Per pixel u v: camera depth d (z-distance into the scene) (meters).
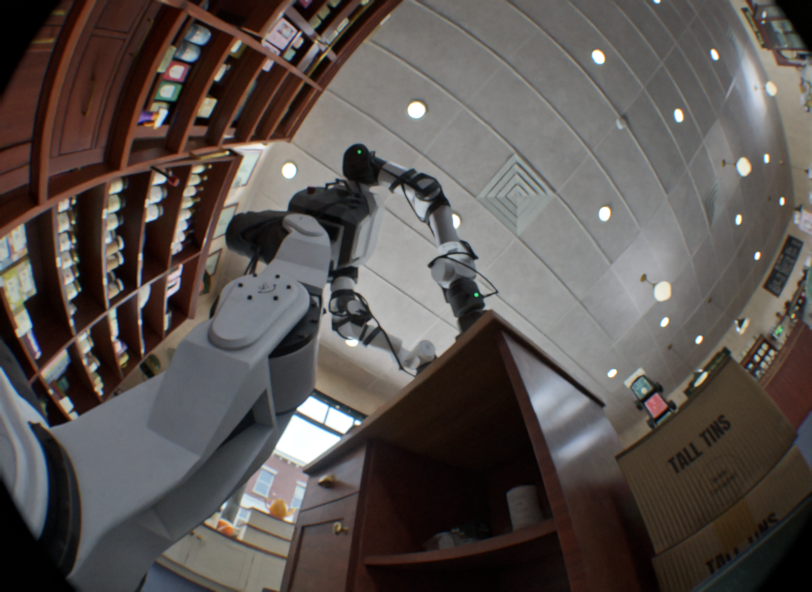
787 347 0.995
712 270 2.540
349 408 3.107
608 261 2.559
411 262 2.625
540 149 2.086
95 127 0.245
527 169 2.173
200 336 0.187
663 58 1.367
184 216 1.201
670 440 0.208
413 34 1.633
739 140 1.529
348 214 0.706
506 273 2.663
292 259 0.444
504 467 0.720
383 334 0.831
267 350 0.211
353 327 0.797
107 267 0.676
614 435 0.480
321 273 0.438
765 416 0.094
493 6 1.445
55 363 0.389
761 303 2.444
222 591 0.536
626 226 2.366
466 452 0.685
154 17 0.178
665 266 2.559
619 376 3.456
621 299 2.790
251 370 0.188
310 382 0.322
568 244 2.497
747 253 2.333
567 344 3.103
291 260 0.442
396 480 0.570
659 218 2.284
